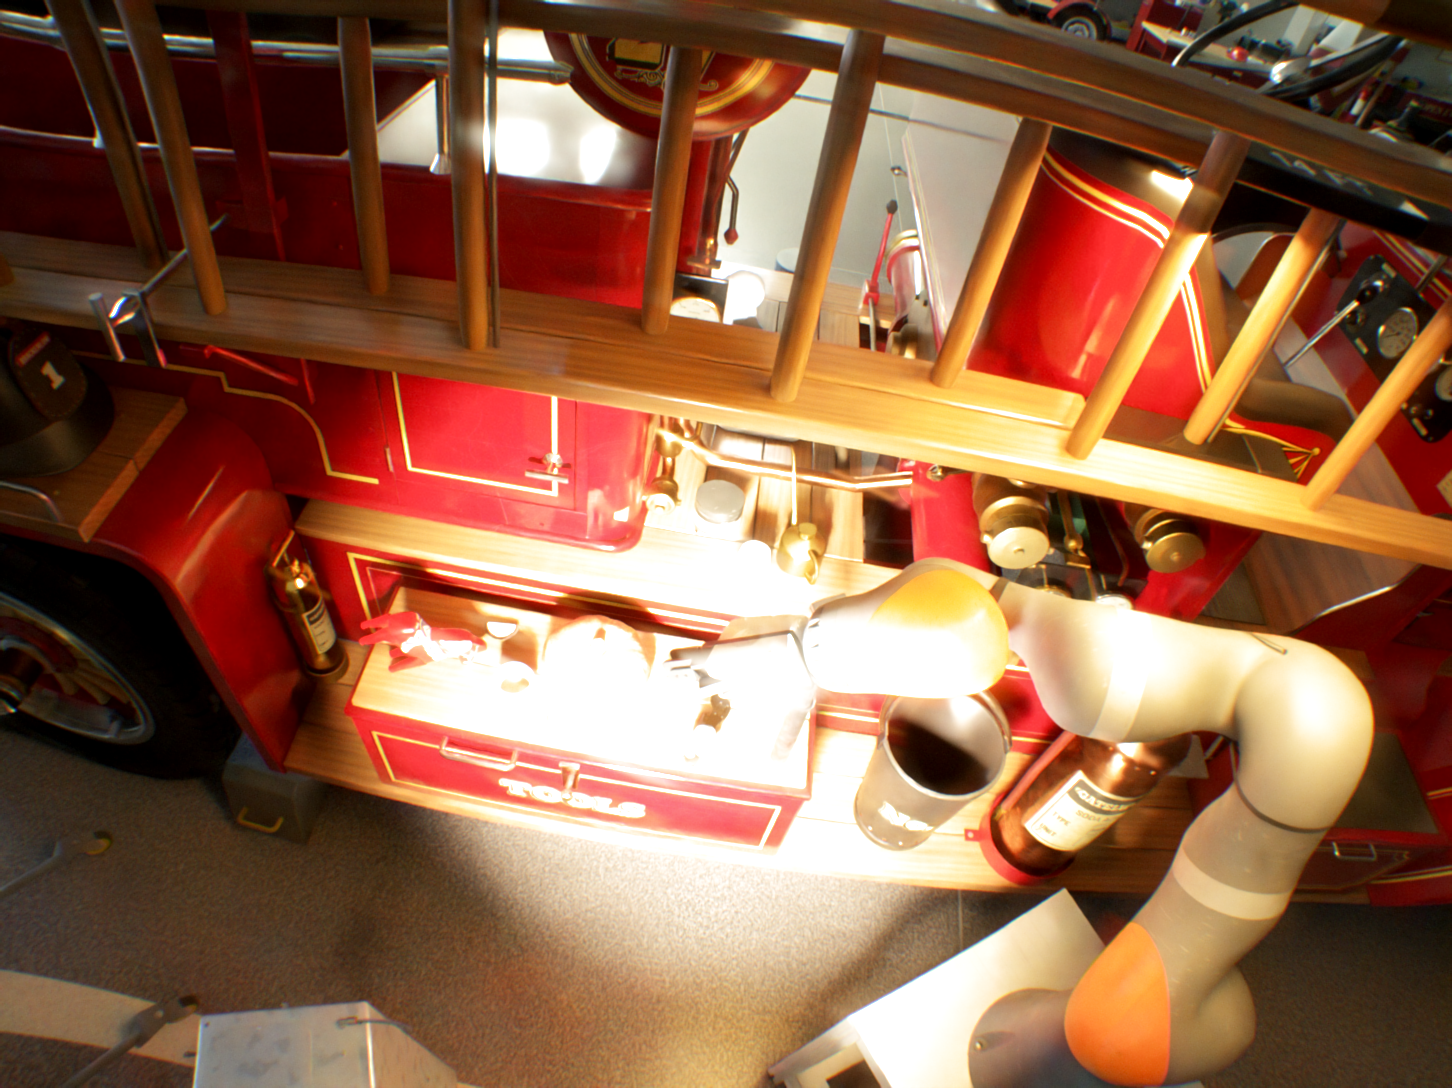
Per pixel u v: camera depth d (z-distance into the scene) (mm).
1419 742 1727
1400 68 10640
